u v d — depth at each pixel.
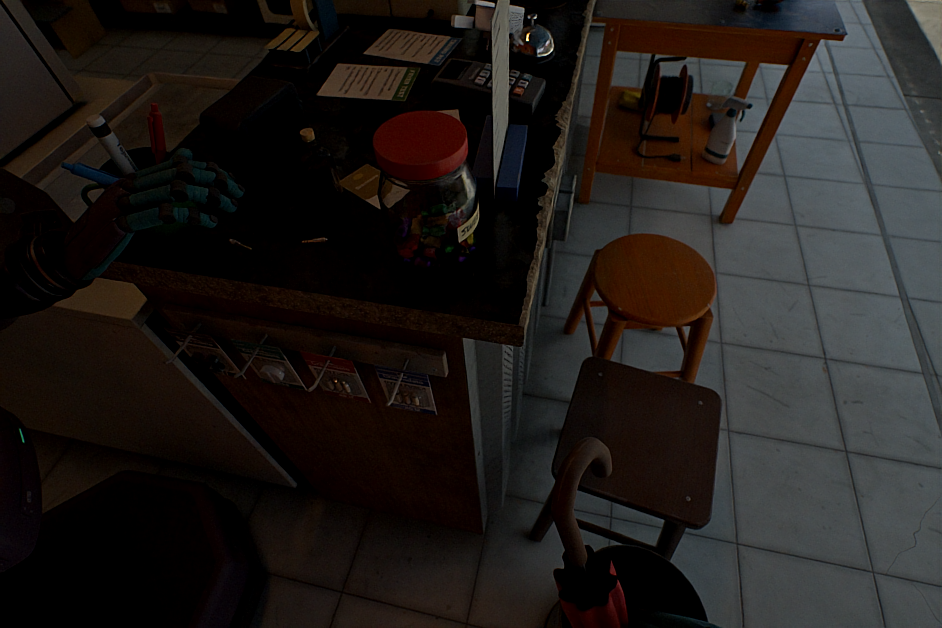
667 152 1.962
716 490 1.378
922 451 1.426
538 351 1.674
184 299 0.677
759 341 1.670
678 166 1.907
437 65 0.863
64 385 1.052
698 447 0.990
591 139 1.873
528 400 1.564
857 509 1.336
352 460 1.069
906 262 1.860
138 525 1.123
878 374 1.581
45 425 1.373
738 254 1.913
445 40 0.919
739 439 1.465
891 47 2.843
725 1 1.533
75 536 1.112
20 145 1.013
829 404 1.524
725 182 1.887
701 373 1.603
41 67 1.002
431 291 0.555
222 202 0.487
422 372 0.668
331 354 0.655
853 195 2.095
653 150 1.973
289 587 1.266
